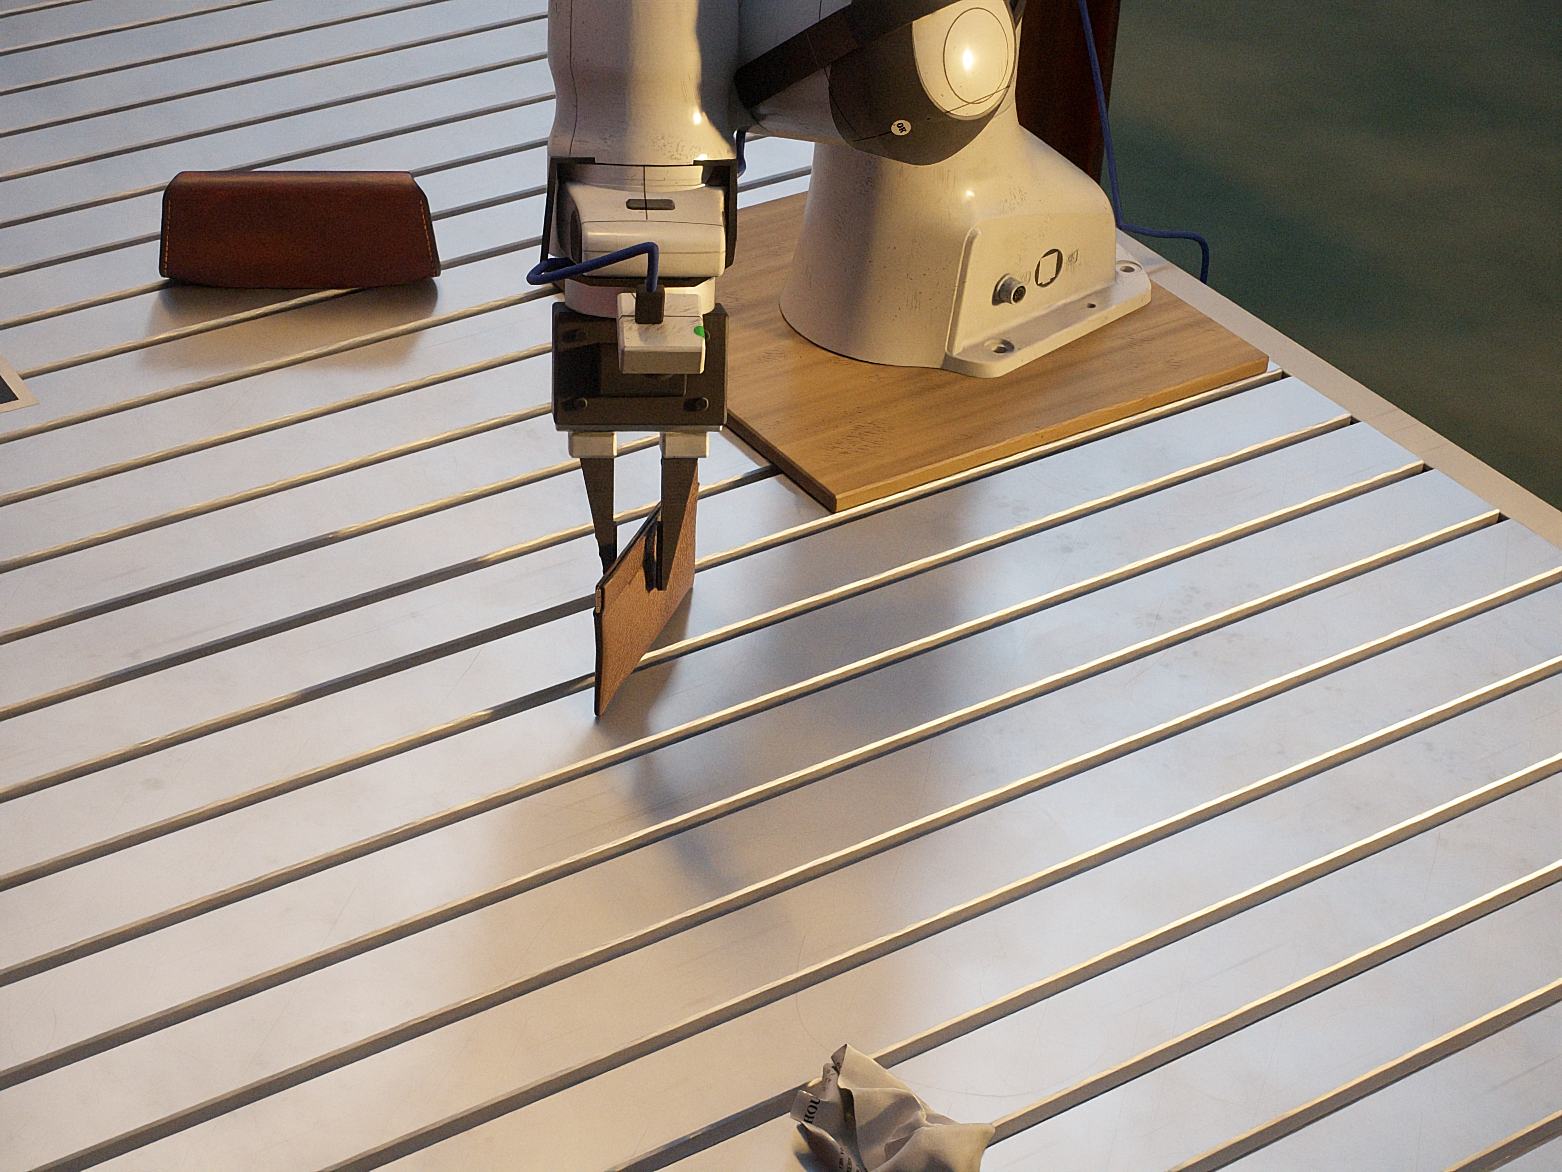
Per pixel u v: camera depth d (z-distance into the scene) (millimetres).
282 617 1512
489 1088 1241
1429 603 1569
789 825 1393
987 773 1432
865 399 1693
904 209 1686
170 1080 1237
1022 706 1478
